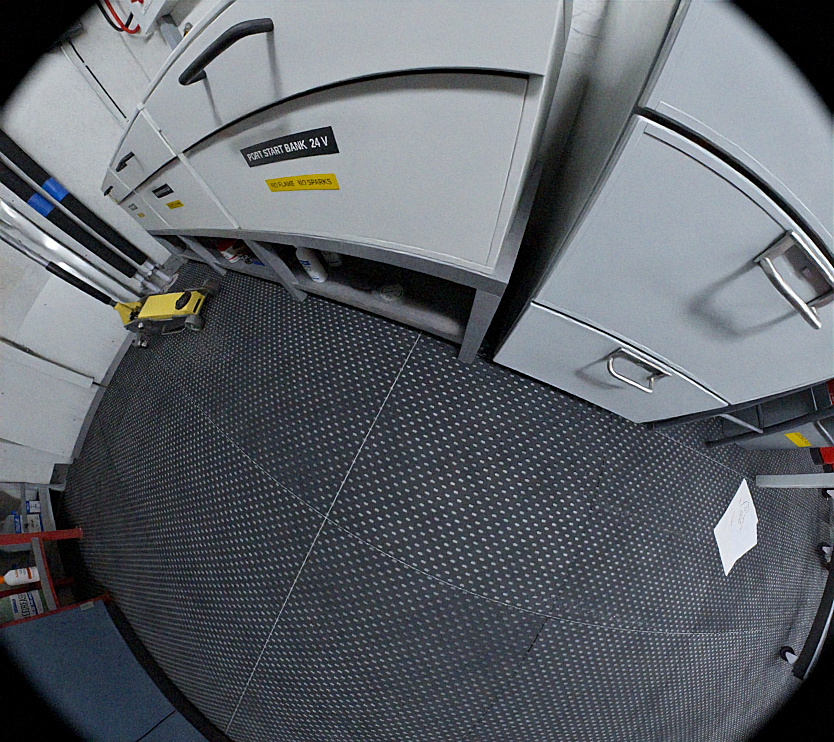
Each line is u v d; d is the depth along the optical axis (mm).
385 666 289
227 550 399
